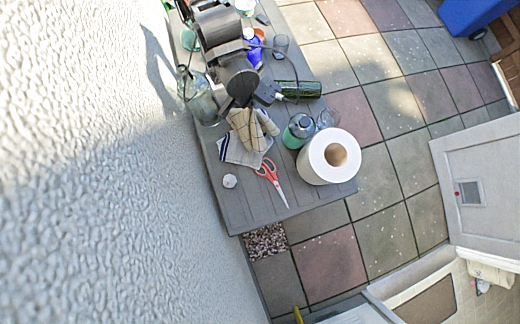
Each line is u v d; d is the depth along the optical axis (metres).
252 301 0.874
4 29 0.109
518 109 1.417
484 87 1.435
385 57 1.446
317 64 1.429
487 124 0.847
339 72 1.423
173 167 0.502
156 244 0.305
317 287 1.258
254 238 1.295
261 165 0.766
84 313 0.135
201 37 0.290
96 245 0.183
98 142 0.237
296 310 1.170
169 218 0.387
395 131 1.375
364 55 1.444
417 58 1.450
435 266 1.252
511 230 0.782
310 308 1.242
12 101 0.120
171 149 0.528
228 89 0.327
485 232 0.961
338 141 0.595
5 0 0.106
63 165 0.169
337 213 1.313
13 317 0.079
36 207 0.127
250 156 0.772
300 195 0.765
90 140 0.222
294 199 0.766
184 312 0.301
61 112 0.179
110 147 0.262
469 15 1.202
